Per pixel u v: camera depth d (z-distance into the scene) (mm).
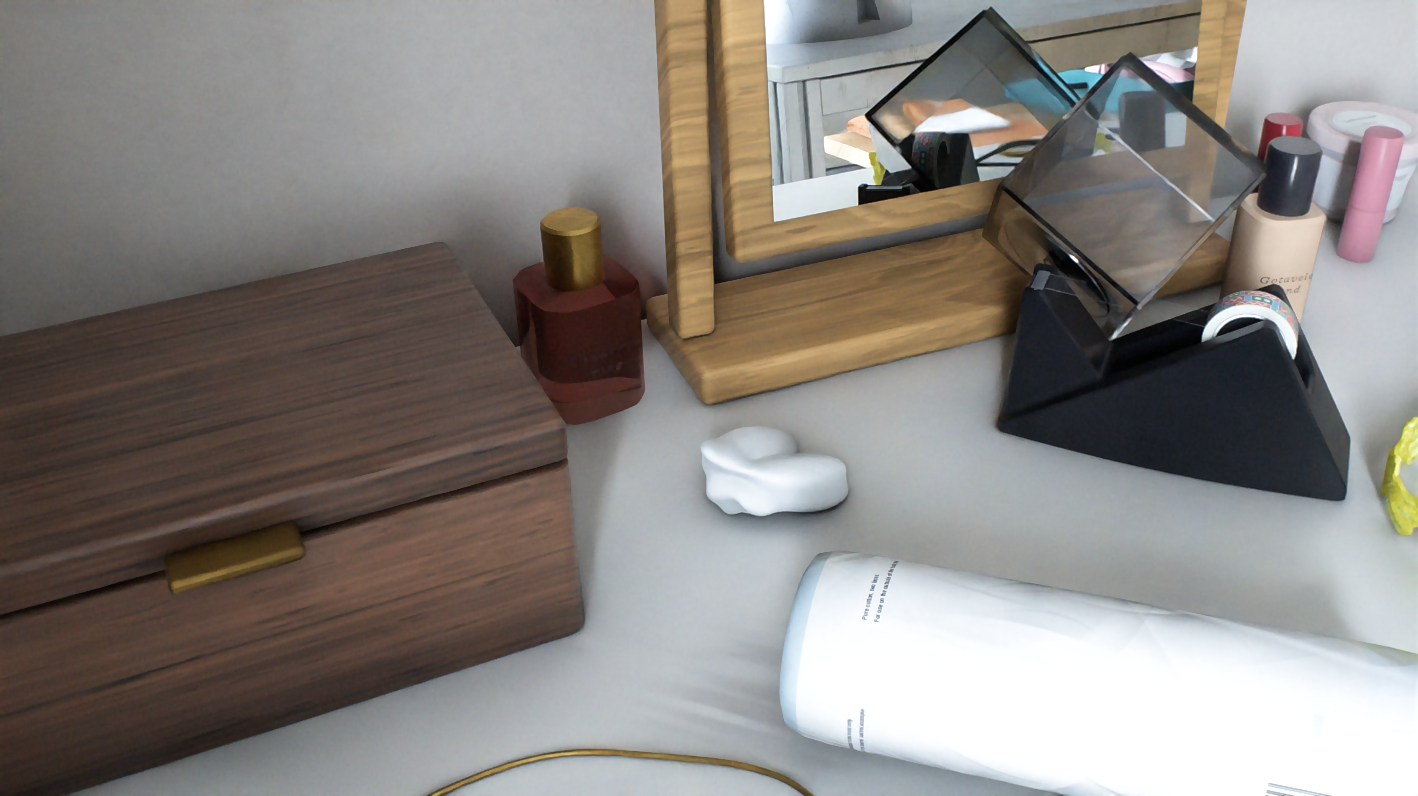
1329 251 732
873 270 686
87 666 414
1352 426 594
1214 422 549
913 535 539
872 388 628
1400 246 735
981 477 569
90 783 436
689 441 596
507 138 640
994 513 549
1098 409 568
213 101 581
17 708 411
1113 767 391
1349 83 824
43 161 567
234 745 454
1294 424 538
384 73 603
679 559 530
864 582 421
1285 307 541
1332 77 816
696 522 549
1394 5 805
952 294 664
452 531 448
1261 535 533
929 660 404
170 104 575
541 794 434
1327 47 802
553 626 487
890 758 443
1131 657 393
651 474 576
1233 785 381
